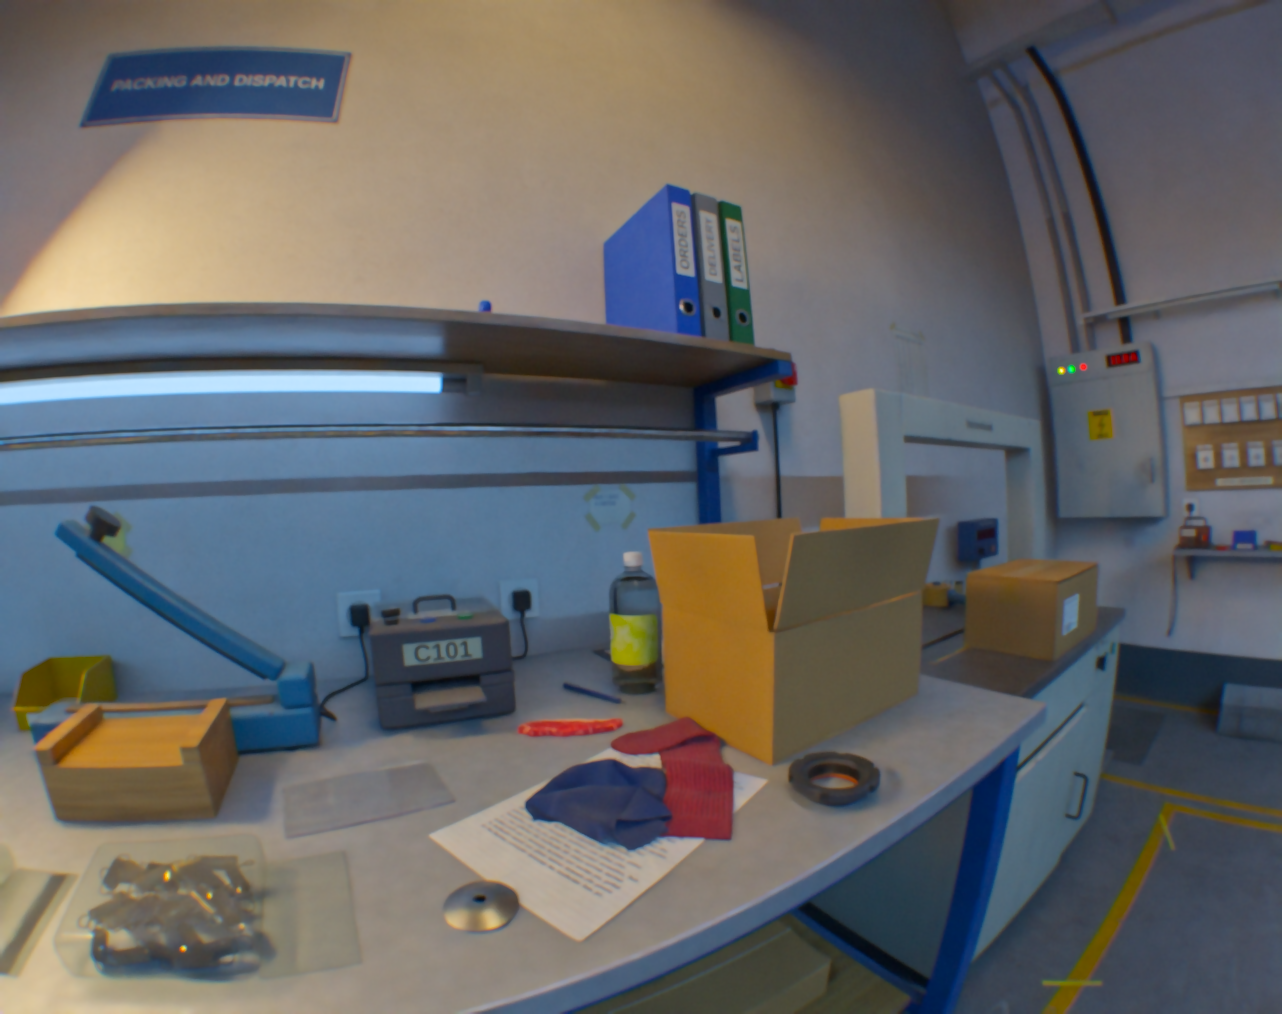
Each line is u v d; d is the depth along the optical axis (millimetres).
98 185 666
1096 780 1155
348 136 913
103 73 619
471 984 266
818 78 1626
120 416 730
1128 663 2071
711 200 983
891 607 682
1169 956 602
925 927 816
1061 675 900
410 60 963
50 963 160
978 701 663
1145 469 1884
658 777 538
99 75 616
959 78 2304
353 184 926
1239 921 555
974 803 634
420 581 1000
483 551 1060
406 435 815
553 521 1132
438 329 761
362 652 942
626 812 466
